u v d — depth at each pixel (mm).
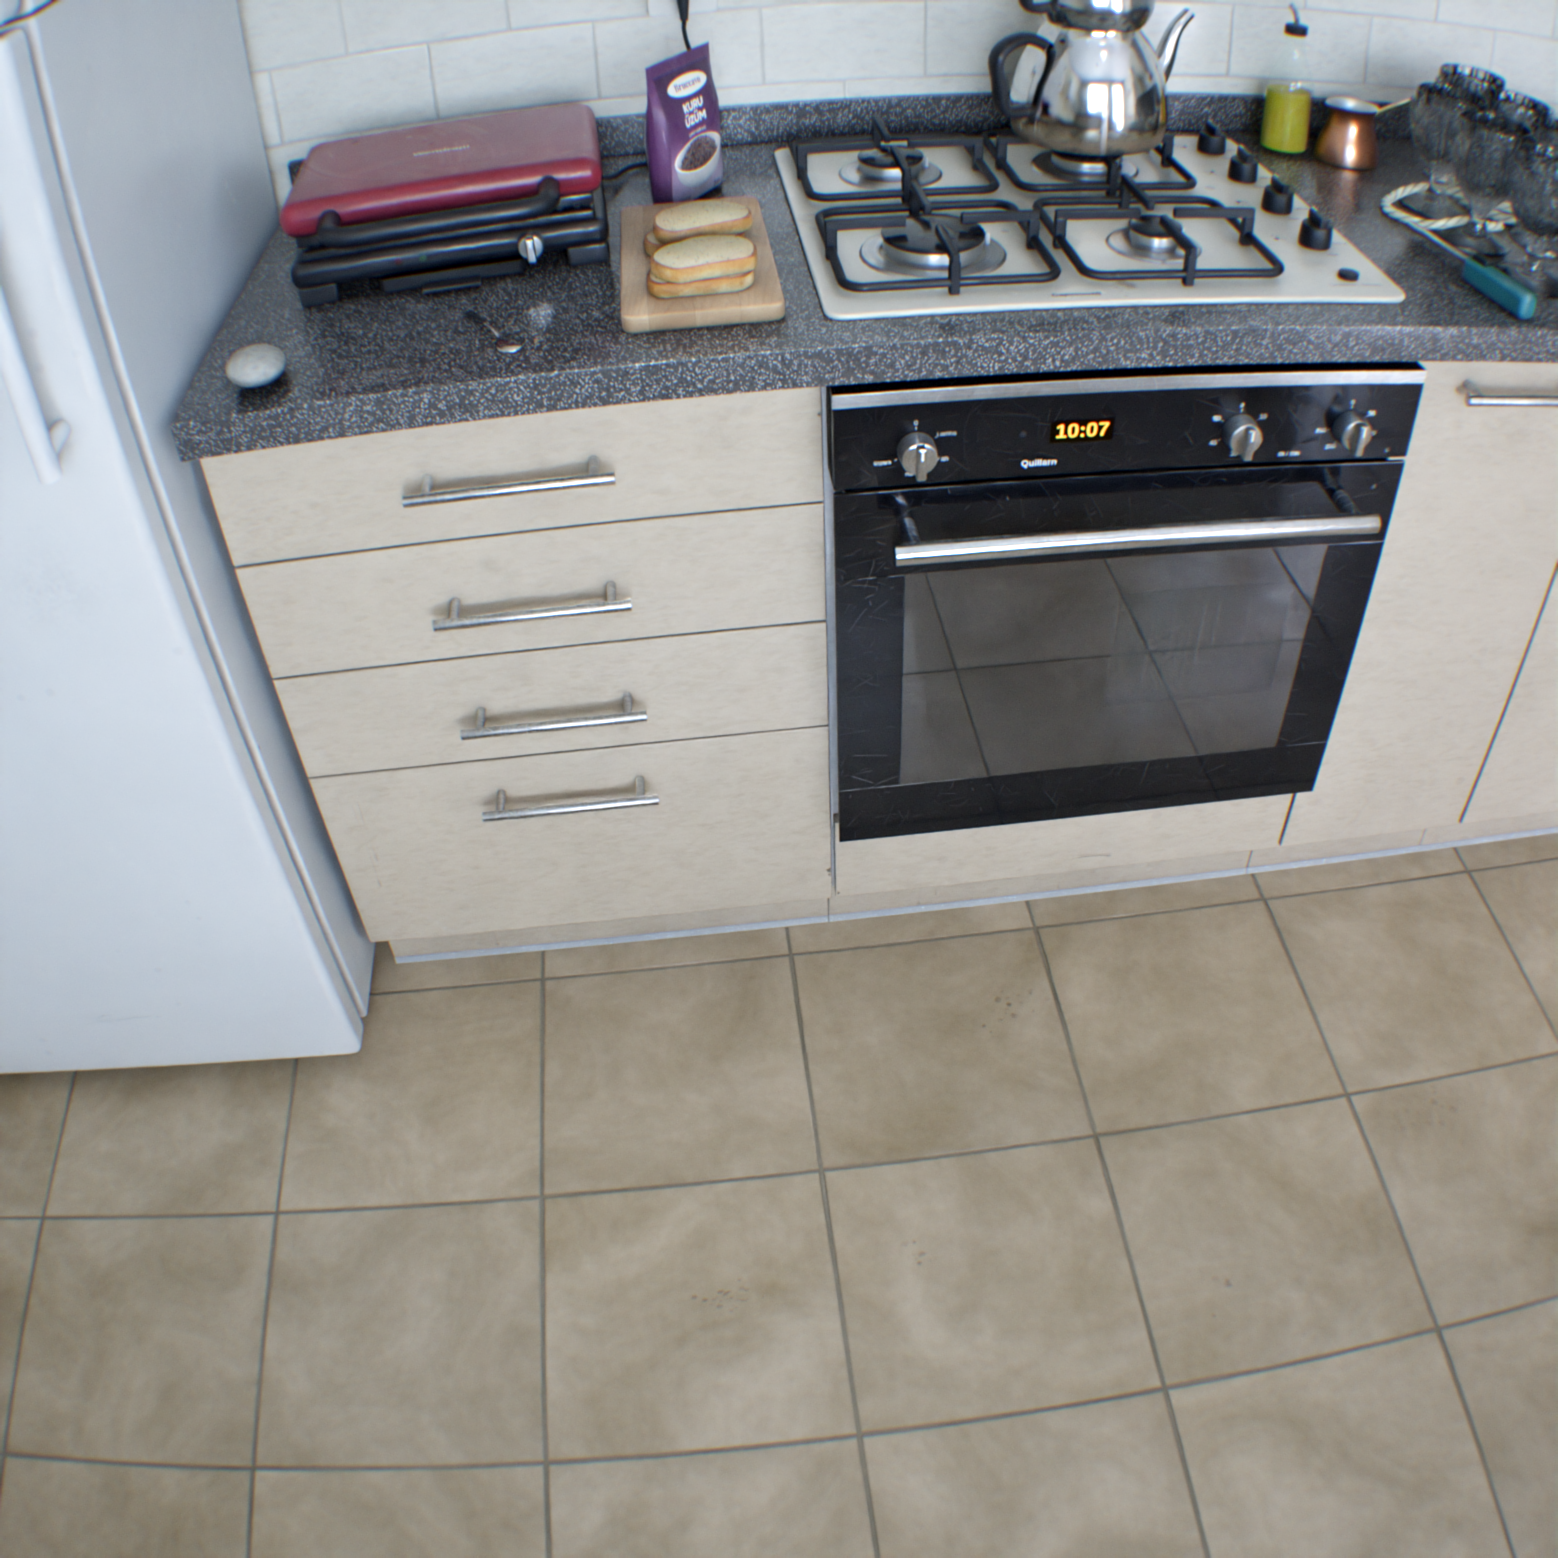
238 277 1420
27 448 1003
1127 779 1594
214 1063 1732
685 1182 1595
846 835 1610
